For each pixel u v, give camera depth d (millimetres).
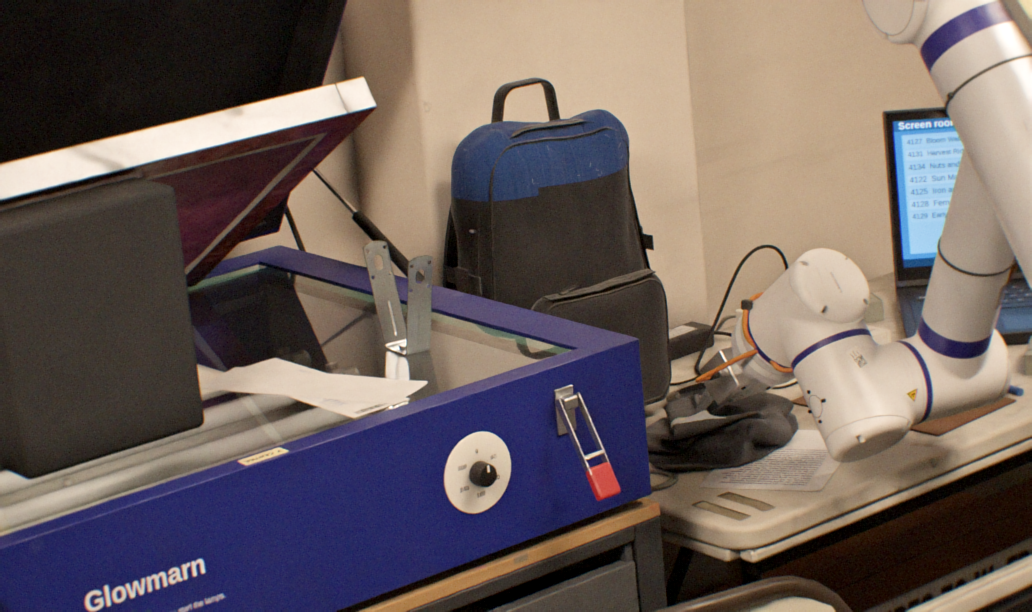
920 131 3846
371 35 3469
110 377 2656
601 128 3391
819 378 3067
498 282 3340
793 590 2785
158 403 2696
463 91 3456
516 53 3499
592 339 2903
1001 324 3632
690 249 3749
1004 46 2642
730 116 3981
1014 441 3305
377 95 3492
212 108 3221
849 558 3607
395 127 3477
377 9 3444
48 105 3037
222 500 2587
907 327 3658
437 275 3488
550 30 3529
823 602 2795
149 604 2554
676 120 3693
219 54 3157
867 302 3104
